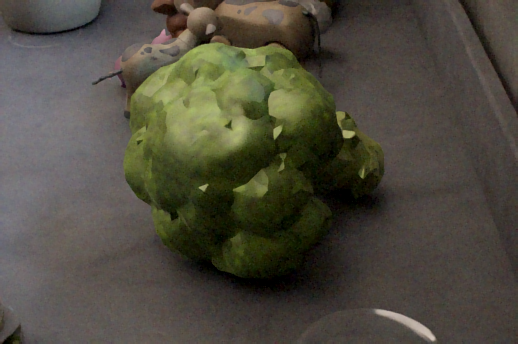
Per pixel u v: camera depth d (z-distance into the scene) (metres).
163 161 0.634
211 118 0.621
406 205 0.749
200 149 0.618
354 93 0.902
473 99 0.787
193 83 0.640
